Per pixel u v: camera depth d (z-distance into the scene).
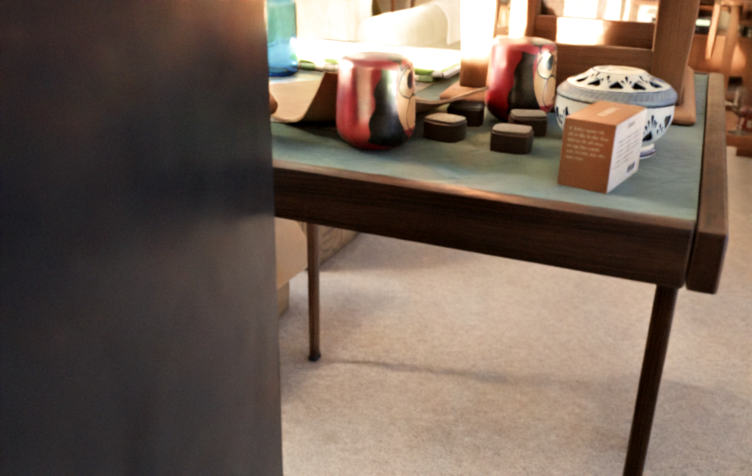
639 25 1.158
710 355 1.749
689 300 2.008
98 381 0.307
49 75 0.257
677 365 1.705
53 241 0.268
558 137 0.817
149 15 0.322
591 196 0.638
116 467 0.329
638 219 0.586
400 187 0.650
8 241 0.243
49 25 0.254
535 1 1.193
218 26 0.395
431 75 1.072
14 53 0.237
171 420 0.382
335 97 0.785
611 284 2.086
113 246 0.309
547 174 0.693
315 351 1.665
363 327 1.824
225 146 0.419
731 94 4.434
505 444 1.427
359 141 0.735
